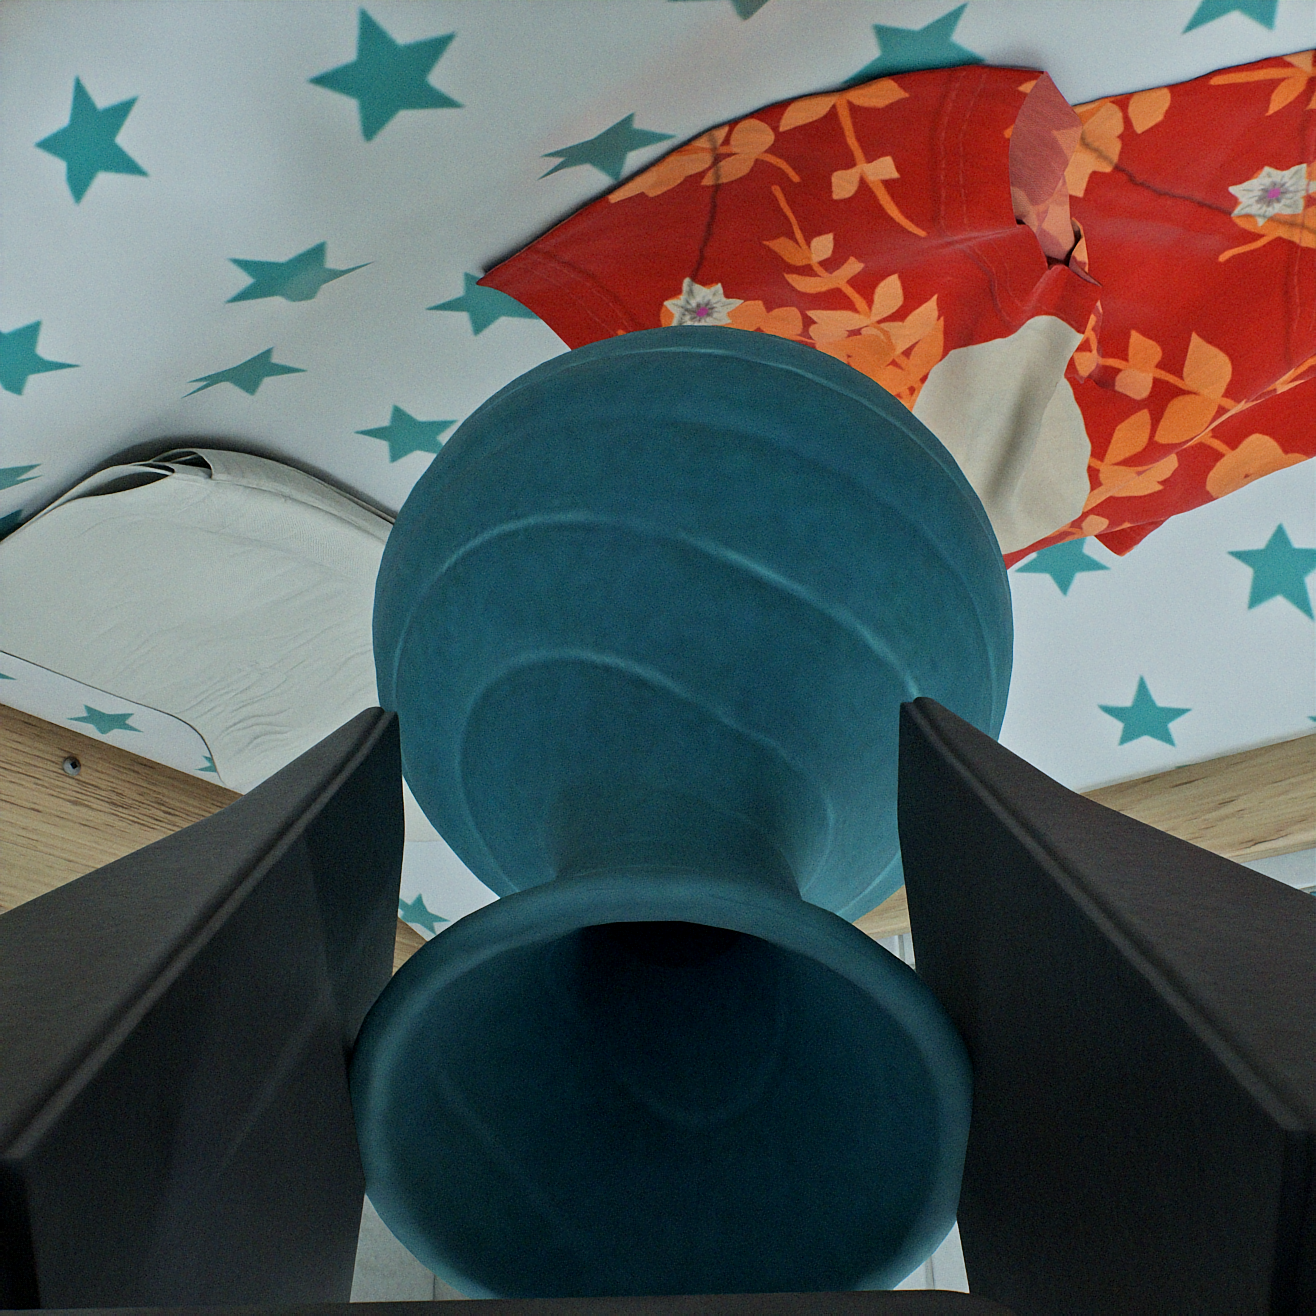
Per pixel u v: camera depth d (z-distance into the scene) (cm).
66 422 36.4
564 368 15.9
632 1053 12.7
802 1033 12.0
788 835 13.3
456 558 15.0
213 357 35.2
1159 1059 7.0
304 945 9.4
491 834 15.2
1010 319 35.8
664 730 13.4
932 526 15.1
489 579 14.6
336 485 46.0
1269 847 56.1
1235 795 57.5
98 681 57.2
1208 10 31.0
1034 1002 8.9
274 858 8.9
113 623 52.9
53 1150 6.0
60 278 31.0
